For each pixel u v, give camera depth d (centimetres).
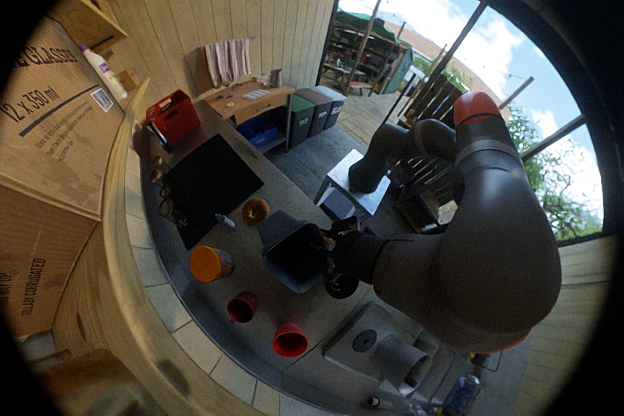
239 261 40.7
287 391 16.3
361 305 39.5
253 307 29.1
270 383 17.1
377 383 21.7
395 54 215.7
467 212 5.5
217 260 28.6
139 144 40.1
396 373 15.4
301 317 36.1
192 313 23.1
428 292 6.7
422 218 130.2
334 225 27.0
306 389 19.8
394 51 215.7
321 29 74.4
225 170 51.6
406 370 14.1
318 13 52.6
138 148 38.2
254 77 88.1
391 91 423.9
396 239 13.7
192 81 57.4
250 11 32.0
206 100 75.8
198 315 24.6
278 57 90.4
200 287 34.0
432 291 6.3
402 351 22.0
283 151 173.5
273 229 29.4
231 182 49.9
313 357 29.2
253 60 78.5
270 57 85.5
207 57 46.2
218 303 33.3
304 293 39.7
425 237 11.0
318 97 140.3
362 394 19.1
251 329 31.6
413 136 33.0
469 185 6.6
